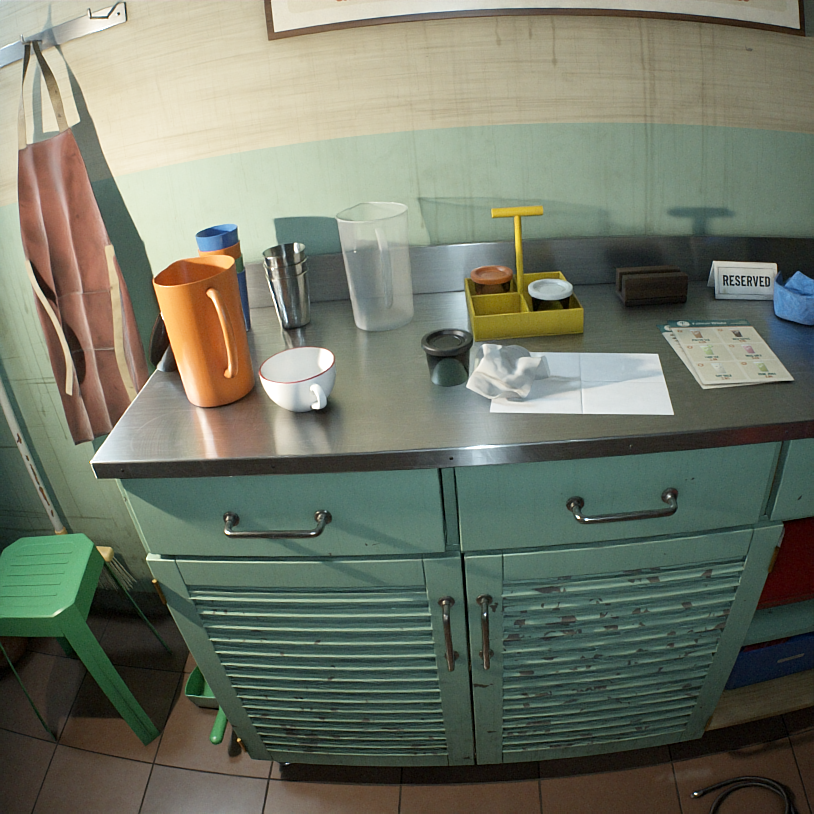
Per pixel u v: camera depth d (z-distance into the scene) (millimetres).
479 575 913
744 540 875
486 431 816
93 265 1182
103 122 1079
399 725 1126
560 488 833
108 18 971
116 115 1073
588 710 1089
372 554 899
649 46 989
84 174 1089
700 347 947
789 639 1319
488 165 1118
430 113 1075
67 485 1521
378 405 893
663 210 1140
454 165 1121
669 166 1097
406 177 1135
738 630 979
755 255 1151
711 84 1012
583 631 974
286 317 1132
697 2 921
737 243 1142
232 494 857
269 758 1225
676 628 973
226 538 898
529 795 1207
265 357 1055
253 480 843
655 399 840
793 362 890
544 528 866
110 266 1160
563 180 1125
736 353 921
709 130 1056
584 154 1098
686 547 882
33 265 1170
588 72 1023
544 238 1170
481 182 1134
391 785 1263
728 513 850
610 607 951
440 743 1156
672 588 925
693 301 1105
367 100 1066
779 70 981
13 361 1345
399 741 1163
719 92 1018
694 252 1158
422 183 1139
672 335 995
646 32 976
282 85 1053
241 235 1195
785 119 1027
